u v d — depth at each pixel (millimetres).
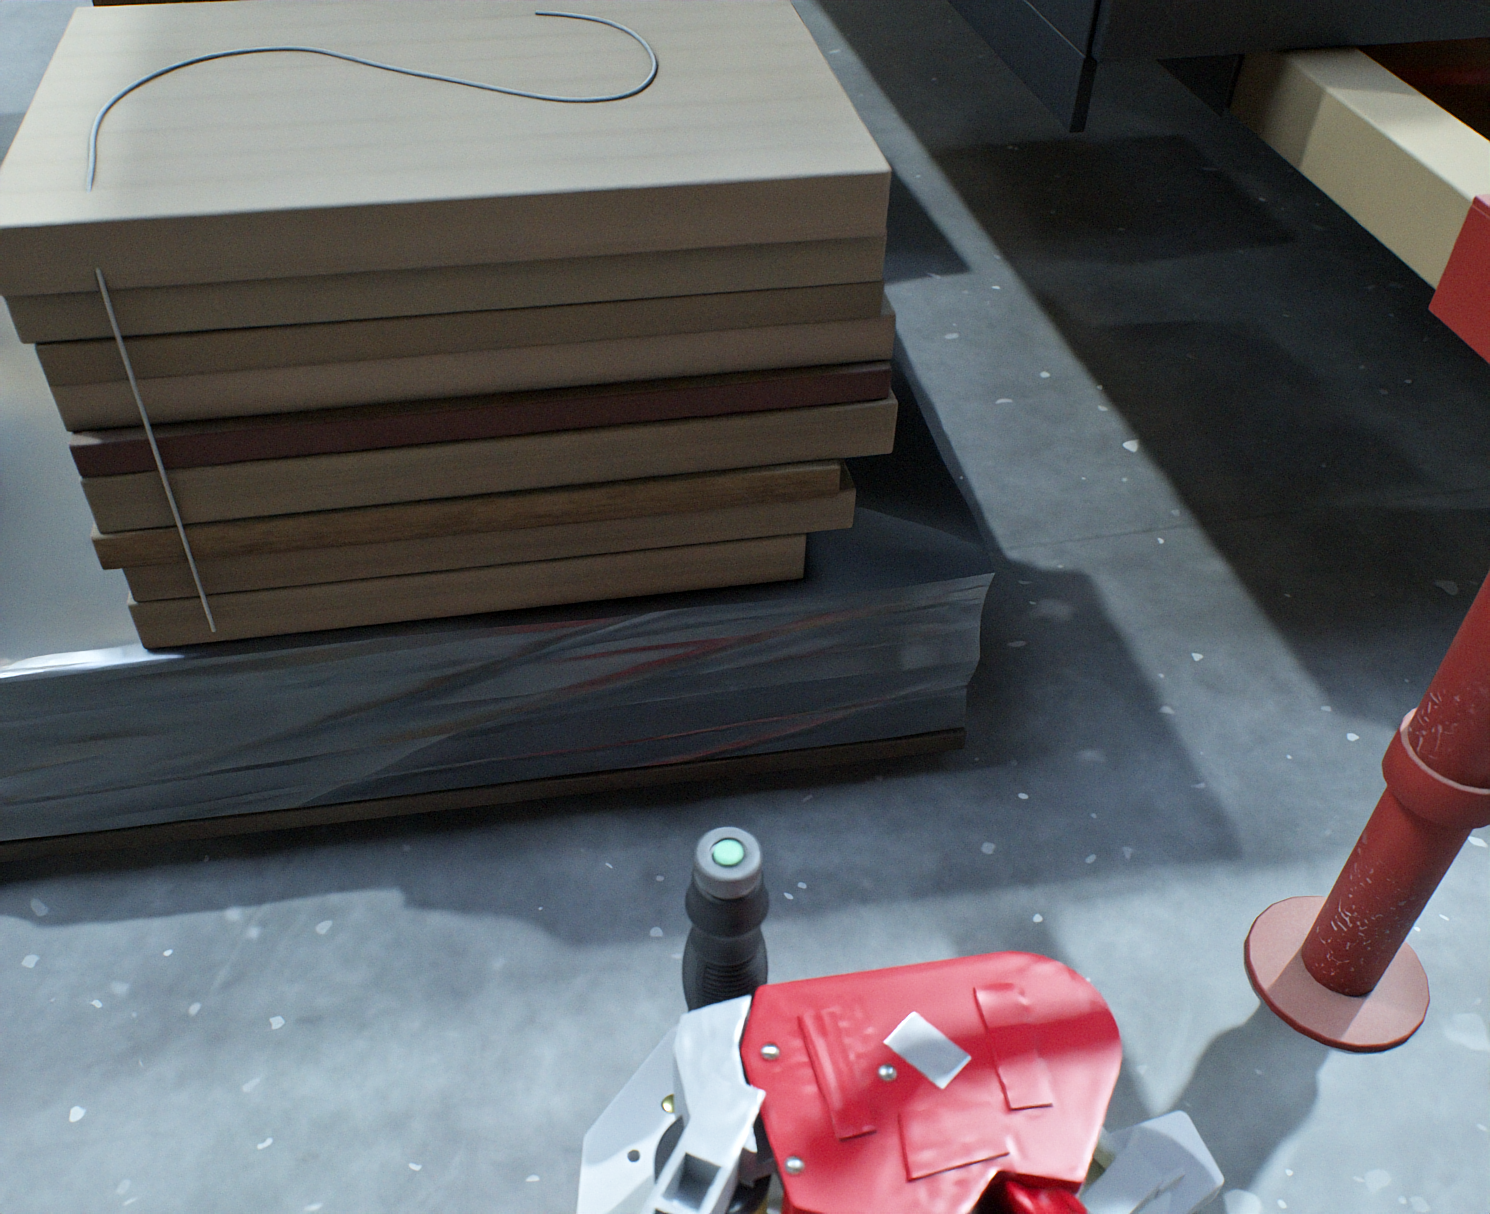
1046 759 1043
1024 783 1025
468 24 834
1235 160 1818
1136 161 1810
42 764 880
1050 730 1065
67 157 692
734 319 756
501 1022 873
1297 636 1147
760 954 627
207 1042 859
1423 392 1420
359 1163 804
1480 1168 814
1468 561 1222
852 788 1019
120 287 670
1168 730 1067
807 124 736
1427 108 741
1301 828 998
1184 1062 861
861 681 962
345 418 749
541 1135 819
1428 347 1484
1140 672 1113
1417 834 777
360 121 729
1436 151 702
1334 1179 807
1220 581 1197
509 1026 871
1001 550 1222
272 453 754
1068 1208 517
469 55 798
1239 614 1166
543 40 817
